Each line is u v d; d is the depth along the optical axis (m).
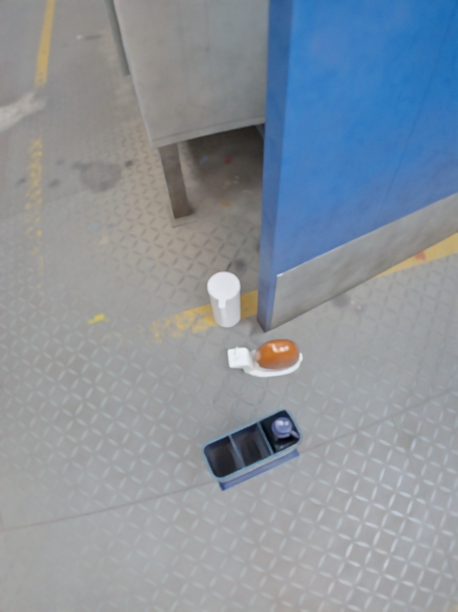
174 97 0.758
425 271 1.046
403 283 1.030
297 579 0.721
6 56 1.825
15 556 0.738
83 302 1.032
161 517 0.790
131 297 1.034
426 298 1.007
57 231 1.149
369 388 0.905
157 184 1.217
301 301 0.906
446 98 0.497
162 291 1.039
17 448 0.857
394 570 0.714
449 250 1.077
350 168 0.549
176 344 0.971
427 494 0.785
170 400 0.909
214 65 0.715
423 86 0.453
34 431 0.877
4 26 2.114
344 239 0.745
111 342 0.978
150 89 0.722
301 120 0.420
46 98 1.524
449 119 0.551
